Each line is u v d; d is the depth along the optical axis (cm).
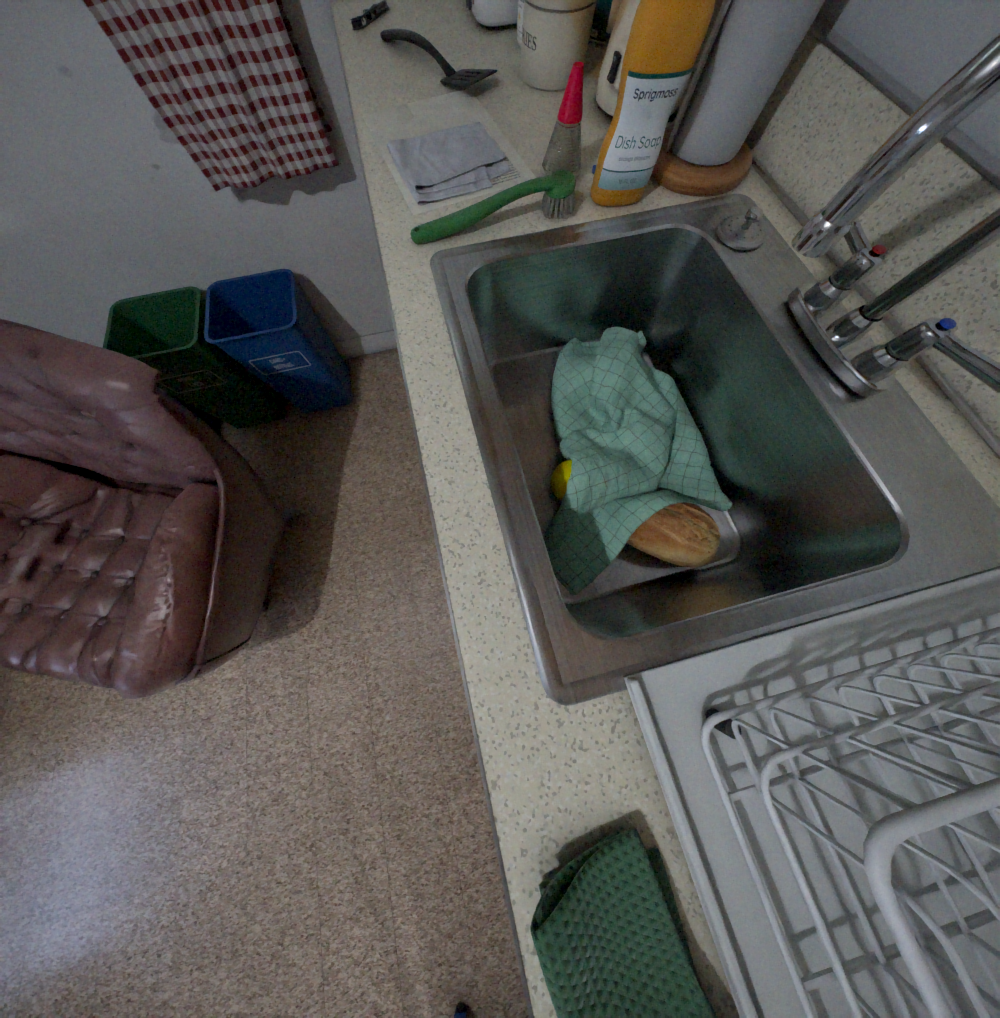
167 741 99.7
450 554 27.1
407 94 50.5
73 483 82.9
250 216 89.5
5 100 62.9
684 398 48.2
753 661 23.5
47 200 77.0
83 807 94.7
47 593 75.8
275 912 86.7
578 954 16.8
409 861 89.6
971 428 30.2
